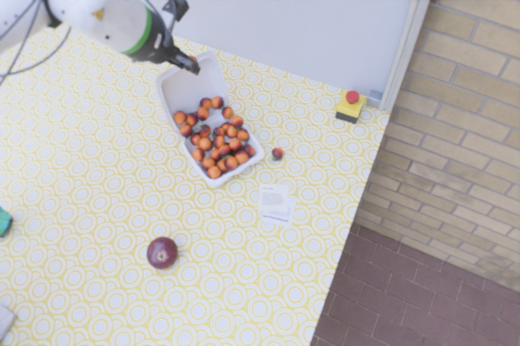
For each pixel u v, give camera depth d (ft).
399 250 6.372
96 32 2.211
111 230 3.541
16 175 3.886
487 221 5.077
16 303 3.215
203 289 3.236
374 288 6.068
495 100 3.745
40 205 3.699
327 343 5.679
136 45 2.440
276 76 4.469
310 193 3.668
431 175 4.941
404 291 6.024
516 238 5.043
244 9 4.112
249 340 3.021
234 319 3.105
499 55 3.395
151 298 3.213
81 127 4.175
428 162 4.798
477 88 3.748
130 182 3.798
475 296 5.932
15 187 3.813
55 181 3.833
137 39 2.408
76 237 3.517
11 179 3.863
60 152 4.014
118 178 3.827
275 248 3.398
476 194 4.812
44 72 4.637
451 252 5.977
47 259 3.415
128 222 3.577
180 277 3.295
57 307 3.194
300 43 4.122
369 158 3.848
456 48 3.553
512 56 3.340
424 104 4.189
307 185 3.713
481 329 5.673
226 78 4.480
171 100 3.788
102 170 3.881
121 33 2.299
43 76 4.603
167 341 3.037
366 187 5.753
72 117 4.252
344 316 5.865
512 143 4.008
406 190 5.385
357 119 4.041
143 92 4.408
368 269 6.222
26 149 4.050
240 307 3.151
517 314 5.751
